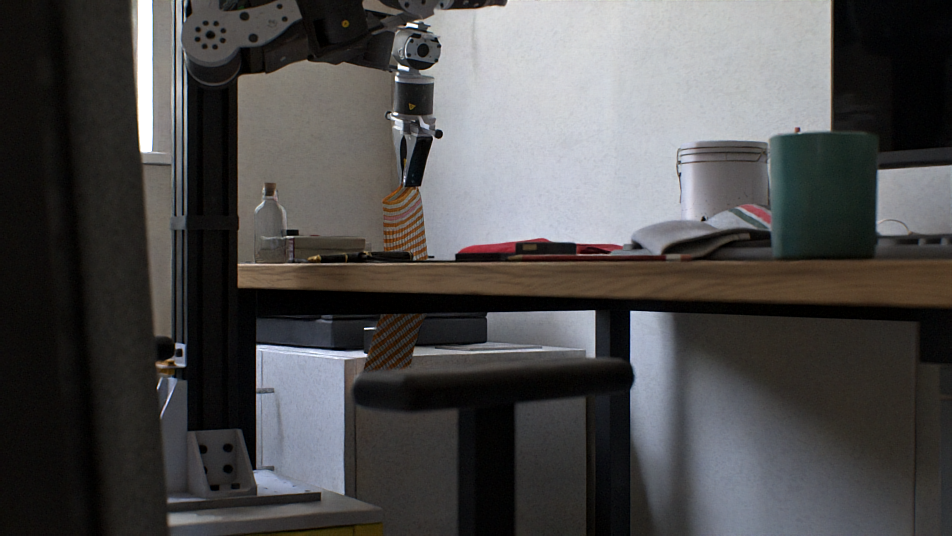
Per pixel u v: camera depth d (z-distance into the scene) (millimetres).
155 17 2880
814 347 2132
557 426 2517
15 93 899
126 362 902
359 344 2521
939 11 1701
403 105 2168
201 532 1583
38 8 878
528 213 2727
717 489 2302
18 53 893
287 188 3026
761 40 2221
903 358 1996
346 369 2311
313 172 3056
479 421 1010
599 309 2350
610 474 2362
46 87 881
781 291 1091
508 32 2781
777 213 1168
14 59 897
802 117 2151
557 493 2517
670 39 2394
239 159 2971
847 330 2079
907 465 1990
